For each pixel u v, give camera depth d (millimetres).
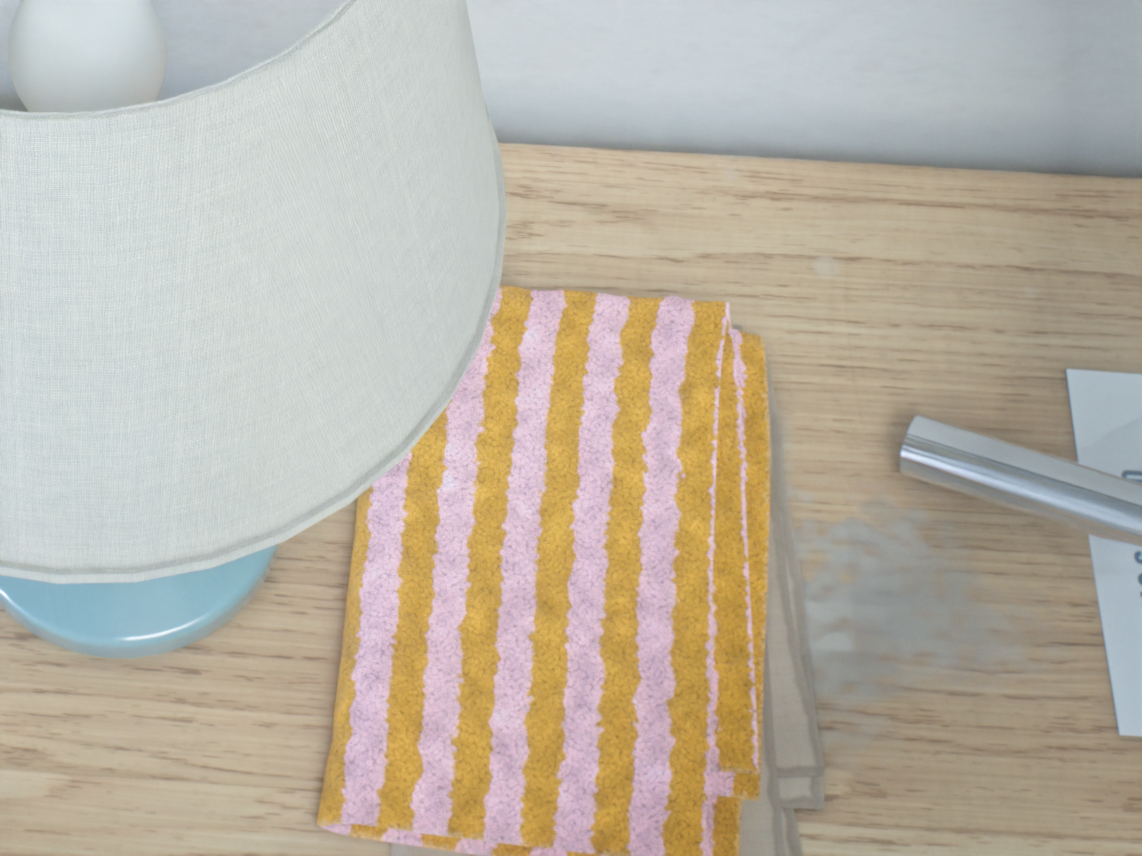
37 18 587
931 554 845
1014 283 910
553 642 807
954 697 814
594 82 940
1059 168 971
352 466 608
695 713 792
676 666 802
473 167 604
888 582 838
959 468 834
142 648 816
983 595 836
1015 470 824
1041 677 818
